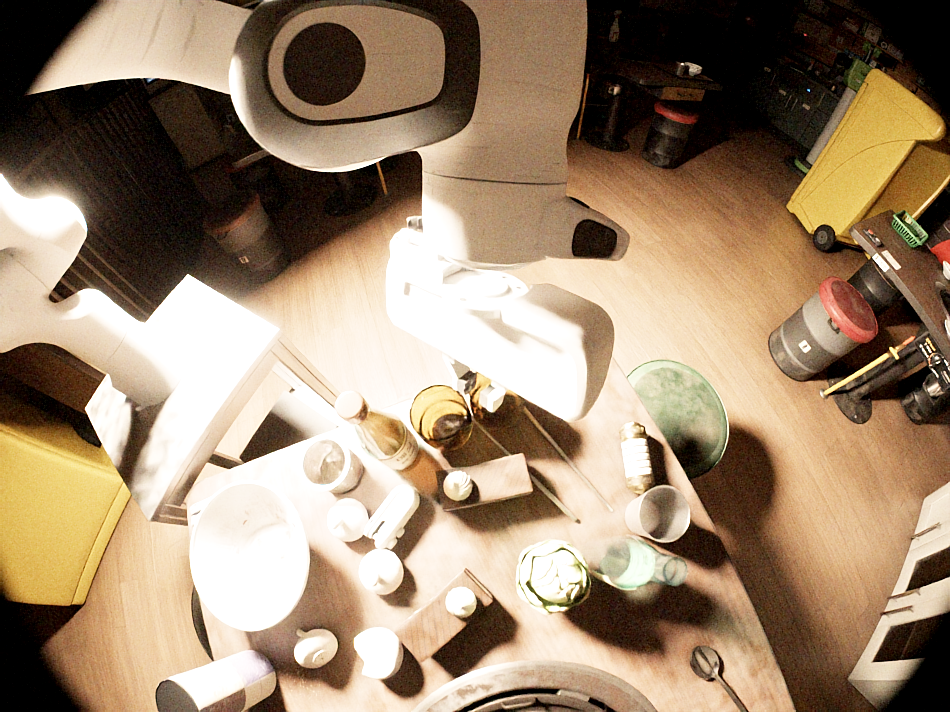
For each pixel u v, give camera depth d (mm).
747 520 995
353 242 1756
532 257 180
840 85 1739
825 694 584
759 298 1495
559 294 216
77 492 803
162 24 94
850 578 801
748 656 299
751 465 1093
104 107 895
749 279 1561
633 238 1705
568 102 132
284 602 325
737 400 1229
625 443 441
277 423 993
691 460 705
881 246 724
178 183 1701
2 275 173
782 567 888
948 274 656
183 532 1022
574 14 103
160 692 178
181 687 187
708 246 1684
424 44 93
